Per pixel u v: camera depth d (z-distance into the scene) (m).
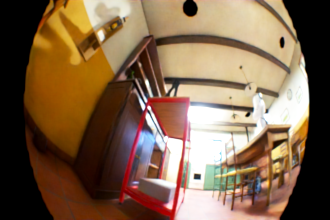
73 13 0.266
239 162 1.621
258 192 0.669
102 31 0.692
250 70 1.568
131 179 0.752
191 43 1.758
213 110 3.119
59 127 0.348
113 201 0.458
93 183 0.370
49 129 0.231
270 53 0.905
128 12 1.039
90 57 0.642
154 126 1.306
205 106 2.896
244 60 1.498
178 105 0.928
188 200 1.191
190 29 1.544
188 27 1.525
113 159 0.555
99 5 0.530
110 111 0.668
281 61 0.704
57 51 0.247
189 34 1.627
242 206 0.515
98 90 0.808
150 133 1.191
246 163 1.466
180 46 1.881
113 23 0.759
